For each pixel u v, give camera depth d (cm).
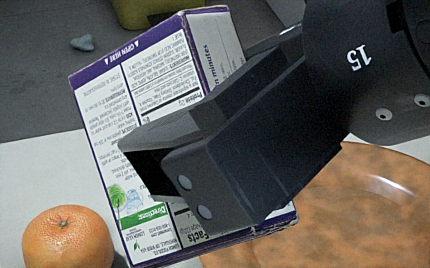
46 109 210.6
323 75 26.6
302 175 25.8
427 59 24.0
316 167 27.8
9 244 68.2
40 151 77.2
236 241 33.4
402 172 71.9
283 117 25.9
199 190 24.9
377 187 71.6
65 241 61.6
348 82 26.1
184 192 25.3
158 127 31.5
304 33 27.1
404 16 24.7
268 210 24.7
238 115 25.0
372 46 25.1
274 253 66.4
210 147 23.9
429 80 24.4
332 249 66.6
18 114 209.2
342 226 68.6
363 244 67.0
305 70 26.9
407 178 71.3
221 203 24.6
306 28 27.0
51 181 74.0
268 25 240.0
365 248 66.7
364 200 70.9
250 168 24.6
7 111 210.2
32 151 77.2
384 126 26.6
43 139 78.5
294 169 25.6
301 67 26.8
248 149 24.7
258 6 248.3
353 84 26.0
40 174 74.7
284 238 67.6
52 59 227.9
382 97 25.7
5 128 204.9
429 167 72.0
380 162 72.9
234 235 33.0
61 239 61.7
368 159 73.2
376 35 24.9
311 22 26.9
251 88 26.9
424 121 25.9
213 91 27.1
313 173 27.6
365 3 25.3
